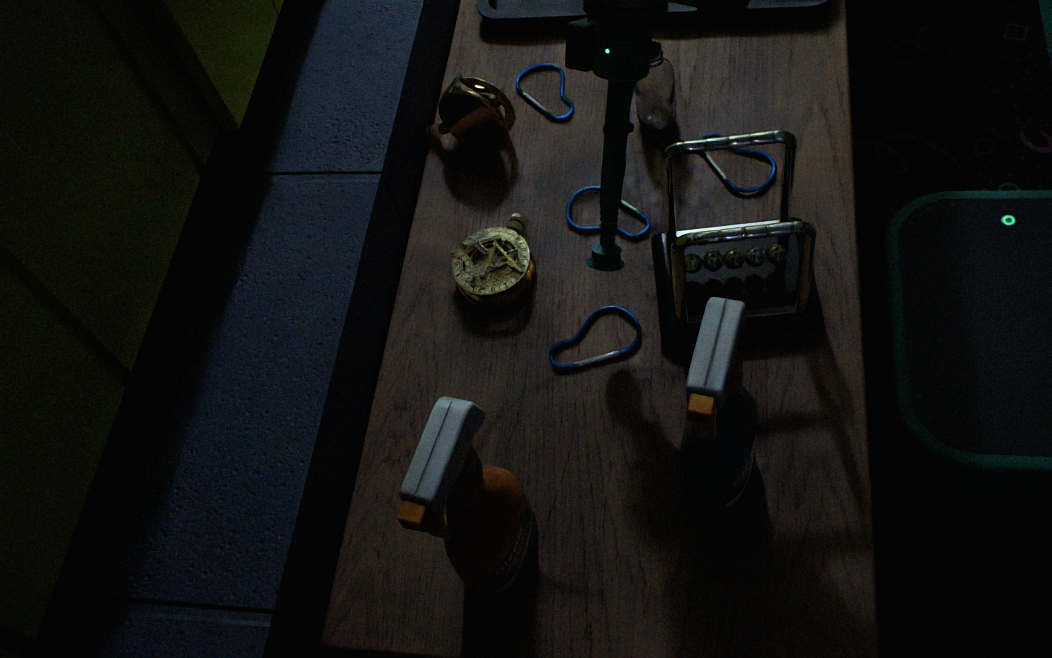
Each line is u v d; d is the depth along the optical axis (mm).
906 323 1564
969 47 2168
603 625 787
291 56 1049
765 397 865
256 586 753
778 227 775
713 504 792
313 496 807
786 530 803
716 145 829
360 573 841
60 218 700
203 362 866
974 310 1557
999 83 2105
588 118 1060
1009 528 1638
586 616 793
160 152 820
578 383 900
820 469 824
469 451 681
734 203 974
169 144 832
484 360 928
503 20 1130
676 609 785
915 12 2244
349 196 937
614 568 809
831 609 766
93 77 733
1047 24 1085
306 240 918
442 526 659
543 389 903
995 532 1638
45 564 692
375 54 1030
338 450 857
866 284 1911
